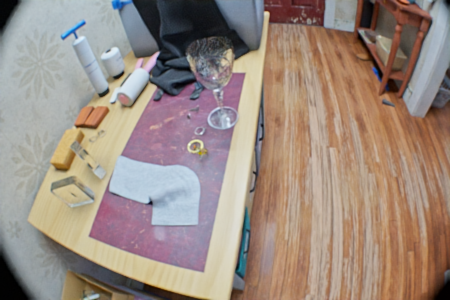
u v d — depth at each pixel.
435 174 1.055
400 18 0.996
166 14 0.553
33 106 0.415
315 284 0.855
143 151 0.459
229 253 0.318
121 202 0.389
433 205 0.938
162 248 0.330
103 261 0.316
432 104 1.393
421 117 1.360
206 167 0.418
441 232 0.819
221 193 0.383
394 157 1.197
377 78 1.684
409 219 0.938
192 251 0.324
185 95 0.555
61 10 0.430
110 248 0.332
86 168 0.450
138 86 0.559
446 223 0.839
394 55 1.228
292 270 0.919
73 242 0.339
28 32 0.341
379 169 1.168
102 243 0.338
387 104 1.465
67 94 0.538
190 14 0.578
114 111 0.561
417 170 1.106
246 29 0.600
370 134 1.332
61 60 0.488
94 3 0.556
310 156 1.294
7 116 0.330
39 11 0.352
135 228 0.354
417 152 1.184
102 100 0.605
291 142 1.373
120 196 0.397
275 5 2.288
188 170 0.416
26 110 0.392
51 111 0.483
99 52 0.648
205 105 0.522
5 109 0.321
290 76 1.776
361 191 1.107
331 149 1.304
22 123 0.382
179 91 0.563
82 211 0.382
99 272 0.653
